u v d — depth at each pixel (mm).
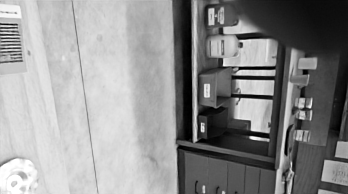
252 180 2399
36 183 570
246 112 4499
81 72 1728
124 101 2084
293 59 1982
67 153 1729
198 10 2330
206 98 2505
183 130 2891
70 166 1764
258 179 2362
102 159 1988
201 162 2672
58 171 622
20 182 550
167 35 2404
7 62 415
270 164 2332
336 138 2373
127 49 2025
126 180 2247
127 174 2246
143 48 2170
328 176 2494
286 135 2183
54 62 1560
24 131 543
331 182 2498
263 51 4748
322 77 2304
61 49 1584
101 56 1834
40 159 581
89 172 1904
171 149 2751
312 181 2595
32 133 557
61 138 1676
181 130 2857
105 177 2041
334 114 2330
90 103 1819
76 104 1728
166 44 2412
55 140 604
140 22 2096
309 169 2580
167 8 2345
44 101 568
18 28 408
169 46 2454
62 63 1603
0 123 503
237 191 2522
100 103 1891
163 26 2338
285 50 1955
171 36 2455
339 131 2307
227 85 2687
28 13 514
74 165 1789
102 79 1872
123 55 2001
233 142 2812
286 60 1931
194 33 2334
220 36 2435
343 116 2226
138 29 2089
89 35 1729
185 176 2845
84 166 1859
